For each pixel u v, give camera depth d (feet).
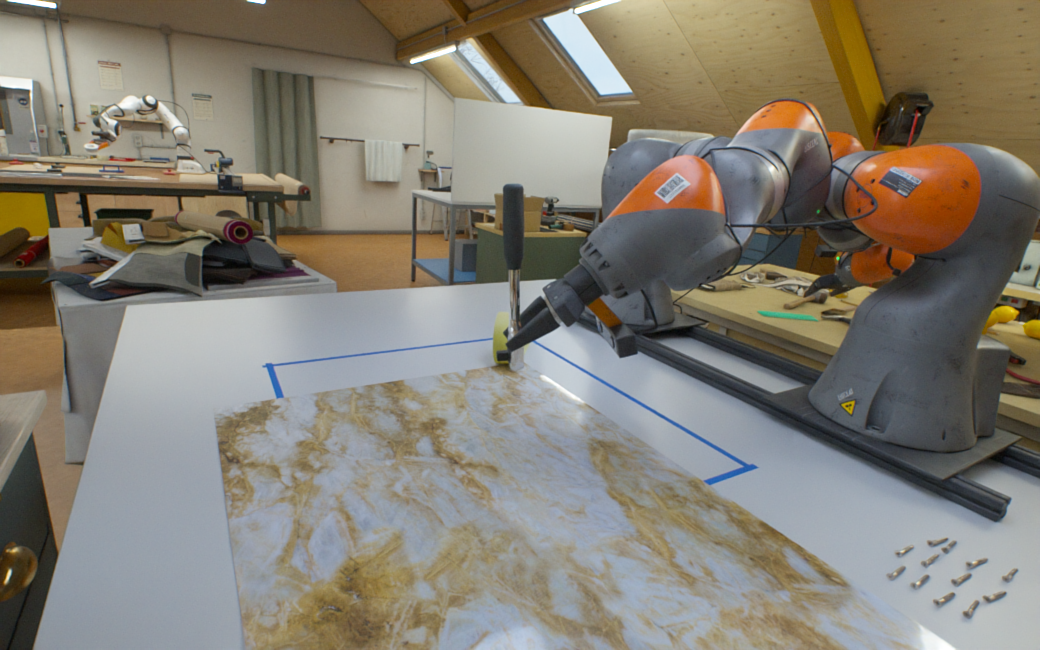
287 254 7.754
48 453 7.133
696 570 1.928
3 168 13.419
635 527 2.132
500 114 14.030
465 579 1.807
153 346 3.549
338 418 2.797
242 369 3.305
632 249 2.272
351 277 17.751
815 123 2.974
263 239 8.060
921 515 2.362
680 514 2.234
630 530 2.113
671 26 13.310
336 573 1.791
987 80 9.669
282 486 2.216
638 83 16.256
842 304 7.035
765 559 2.010
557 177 15.348
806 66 11.858
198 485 2.190
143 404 2.796
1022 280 9.864
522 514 2.158
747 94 13.781
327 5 22.980
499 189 14.623
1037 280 9.657
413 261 17.506
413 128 26.239
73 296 5.909
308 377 3.265
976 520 2.356
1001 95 9.753
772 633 1.687
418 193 16.443
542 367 3.702
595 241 2.346
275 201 14.441
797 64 11.961
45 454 7.107
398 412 2.909
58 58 19.309
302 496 2.164
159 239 6.528
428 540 1.974
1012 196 2.440
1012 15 8.514
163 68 20.853
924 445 2.675
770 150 2.707
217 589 1.698
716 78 13.966
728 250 2.239
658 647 1.607
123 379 3.055
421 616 1.651
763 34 11.810
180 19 20.690
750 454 2.765
